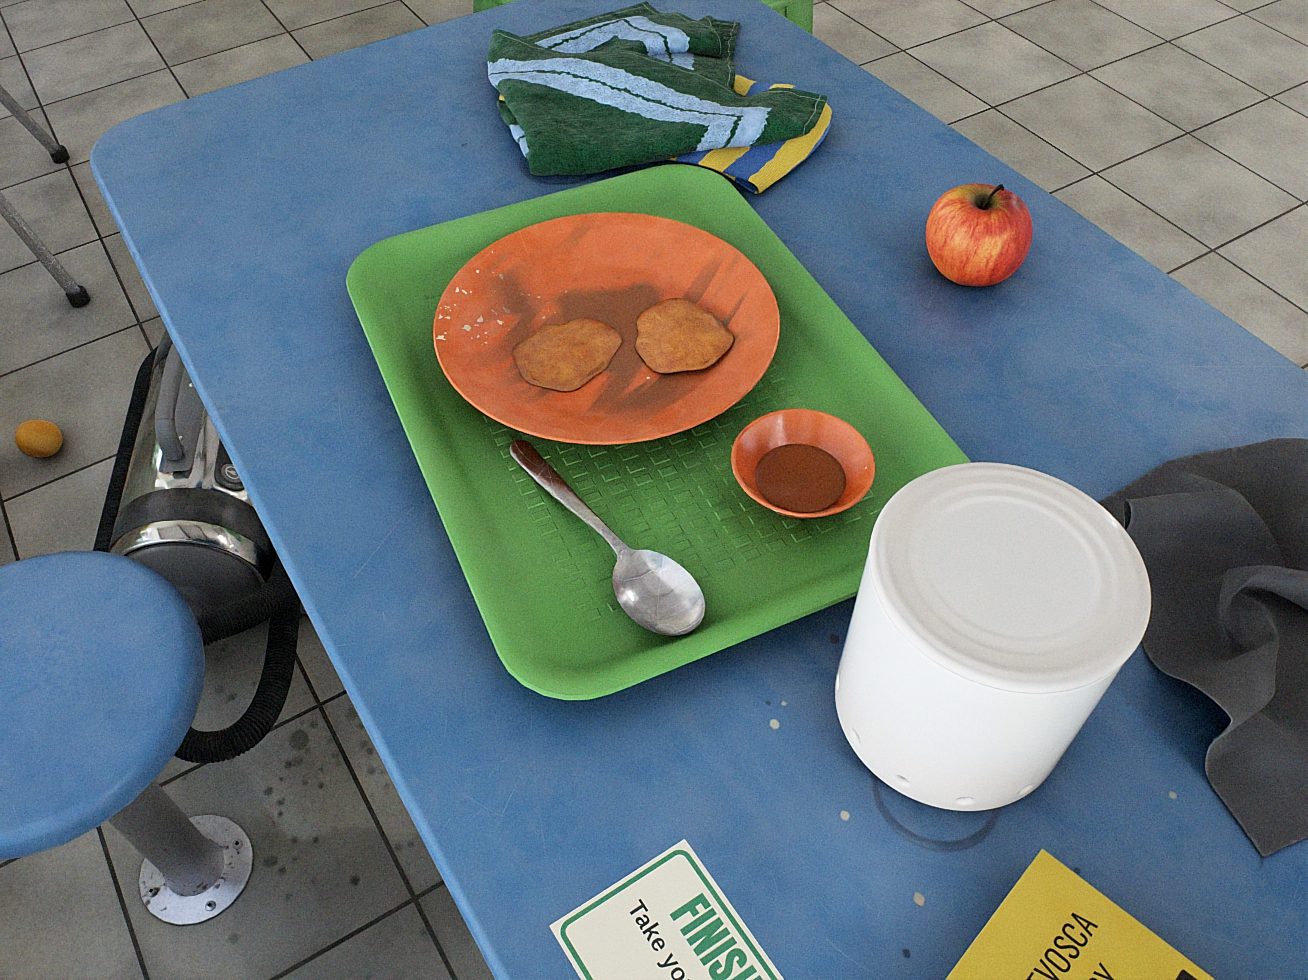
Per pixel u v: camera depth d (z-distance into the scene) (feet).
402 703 1.813
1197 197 6.909
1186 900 1.585
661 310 2.382
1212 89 7.807
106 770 2.785
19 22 8.637
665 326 2.337
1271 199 6.902
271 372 2.337
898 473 2.114
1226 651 1.841
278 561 4.312
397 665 1.860
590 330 2.346
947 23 8.436
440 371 2.307
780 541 2.005
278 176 2.824
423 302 2.455
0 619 3.099
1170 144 7.316
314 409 2.263
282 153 2.895
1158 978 1.446
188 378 4.618
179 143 2.937
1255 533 1.950
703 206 2.673
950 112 7.567
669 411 2.161
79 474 5.401
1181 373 2.322
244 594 4.308
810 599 1.853
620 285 2.456
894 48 8.167
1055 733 1.477
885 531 1.513
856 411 2.224
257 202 2.749
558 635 1.877
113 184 2.813
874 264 2.566
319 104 3.058
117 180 2.825
